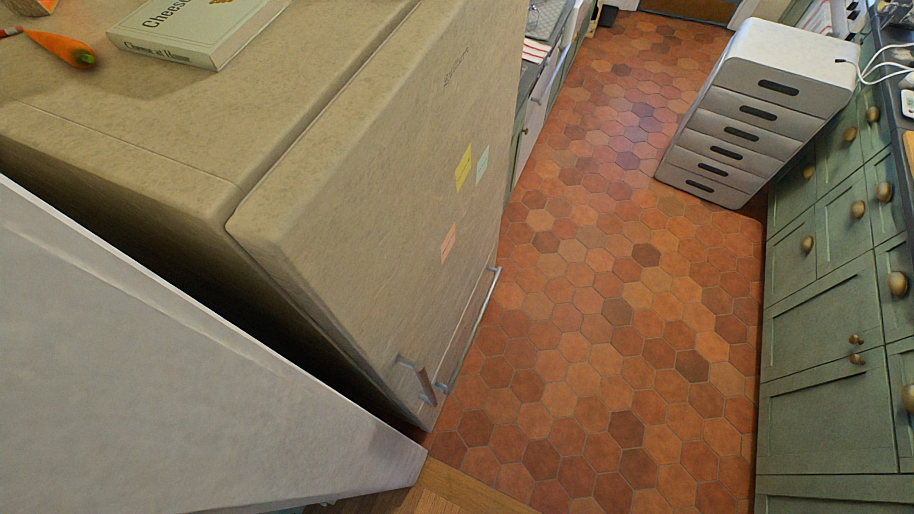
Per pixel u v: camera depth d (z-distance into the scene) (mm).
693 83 3002
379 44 484
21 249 159
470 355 1976
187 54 431
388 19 486
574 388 1878
